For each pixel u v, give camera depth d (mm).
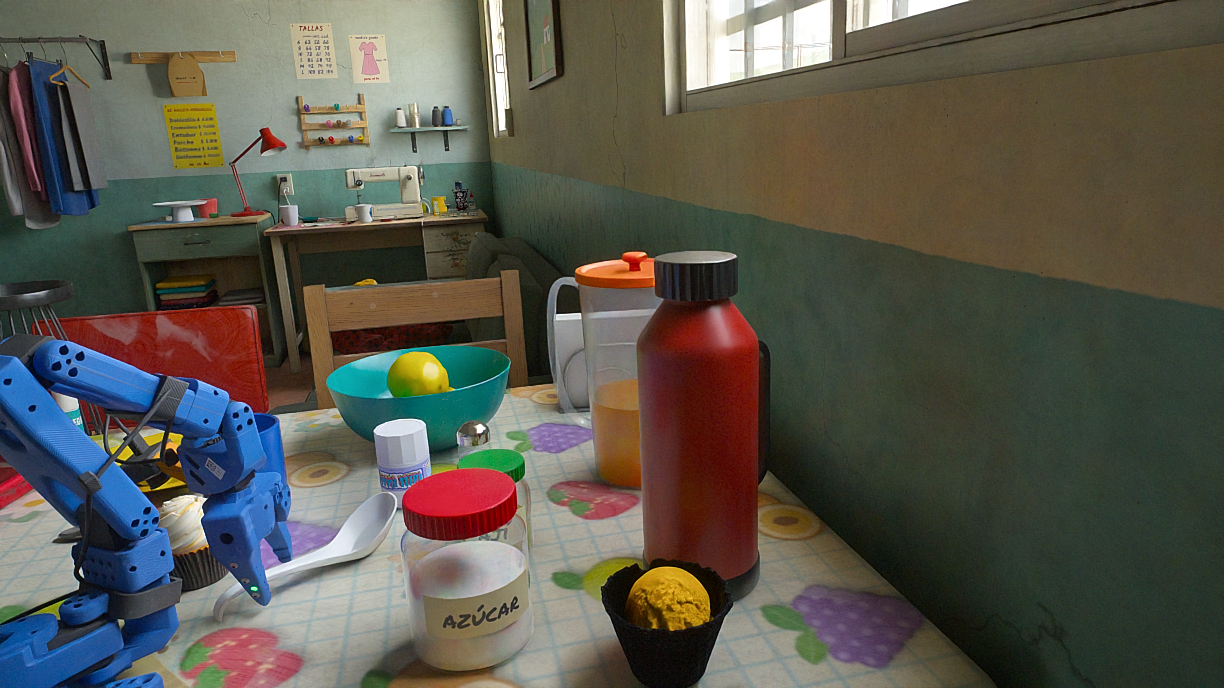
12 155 3589
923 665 533
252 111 4195
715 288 563
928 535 659
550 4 2026
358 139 4332
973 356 580
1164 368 429
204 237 3953
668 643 489
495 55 3716
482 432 775
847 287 748
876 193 686
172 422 520
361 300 1442
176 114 4111
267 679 548
